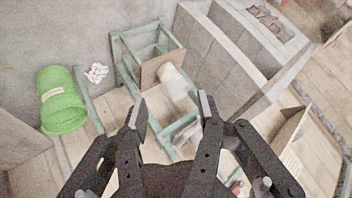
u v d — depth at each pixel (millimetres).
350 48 1244
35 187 829
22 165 865
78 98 779
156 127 909
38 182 848
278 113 1609
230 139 100
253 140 86
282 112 1607
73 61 855
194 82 1294
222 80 1012
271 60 1015
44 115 636
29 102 823
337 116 1570
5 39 517
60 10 599
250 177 86
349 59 1284
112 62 1094
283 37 1149
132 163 80
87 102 792
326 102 1636
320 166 1389
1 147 635
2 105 702
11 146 680
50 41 669
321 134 1622
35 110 900
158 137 867
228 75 953
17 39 552
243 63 854
